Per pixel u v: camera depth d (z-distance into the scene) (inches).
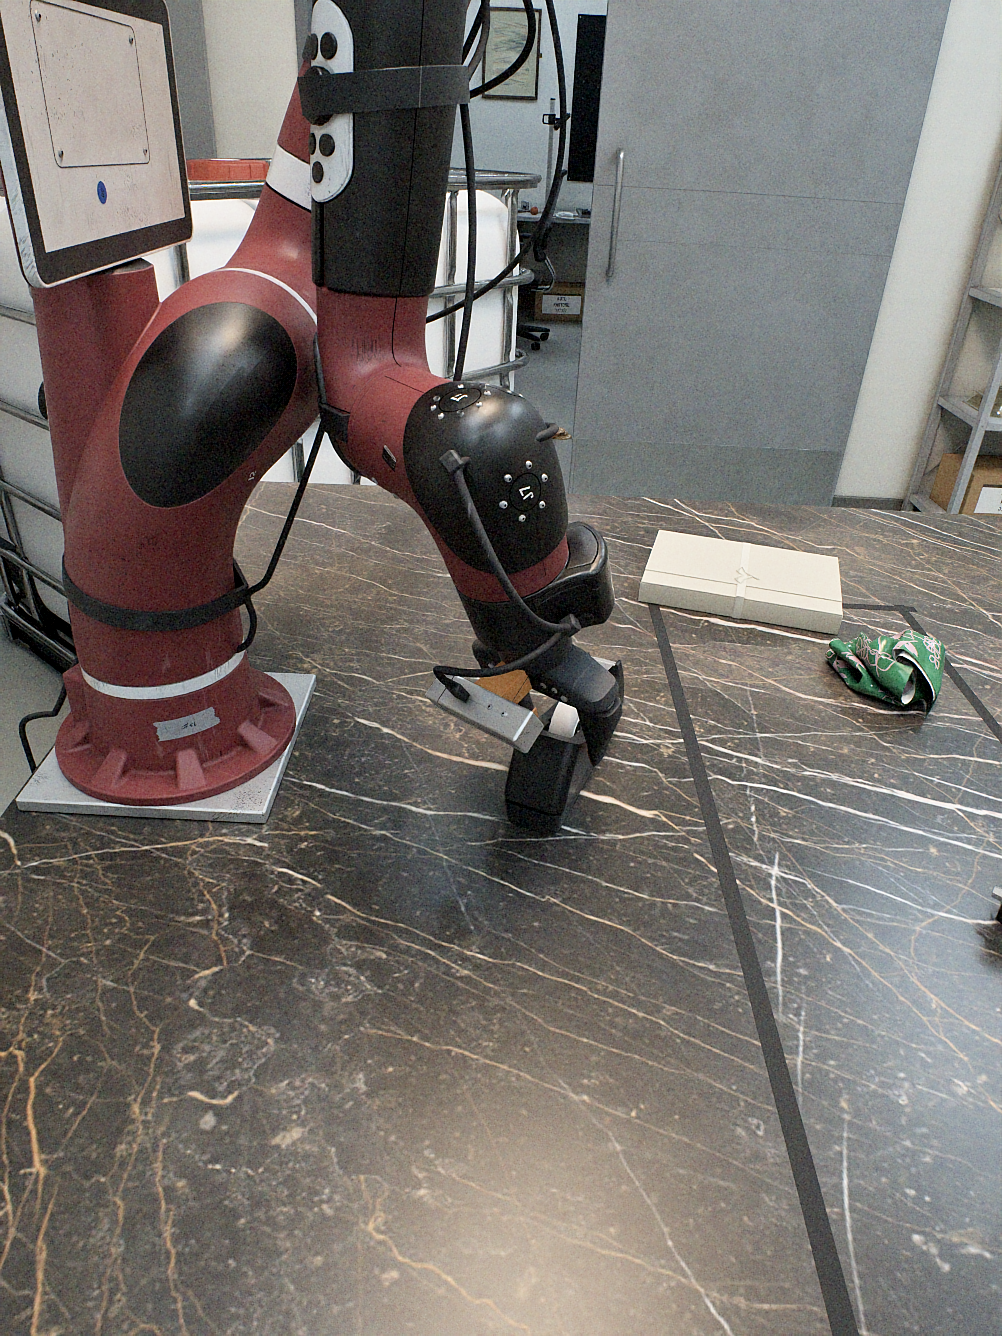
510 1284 16.70
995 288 113.69
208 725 28.10
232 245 61.06
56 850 26.22
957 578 45.41
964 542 49.65
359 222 20.82
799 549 47.72
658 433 124.72
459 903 25.15
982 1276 16.96
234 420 22.39
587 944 24.05
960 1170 18.85
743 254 111.52
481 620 23.29
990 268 114.10
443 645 37.47
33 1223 17.18
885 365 121.50
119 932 23.69
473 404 19.56
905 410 124.89
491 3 236.41
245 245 27.48
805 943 24.32
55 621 90.96
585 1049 21.26
